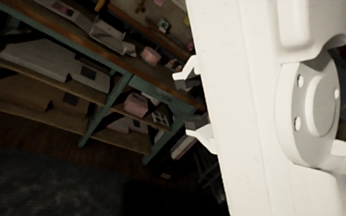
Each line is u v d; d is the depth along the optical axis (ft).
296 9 0.245
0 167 4.219
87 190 4.881
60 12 3.989
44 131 5.322
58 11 3.971
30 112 4.857
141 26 5.930
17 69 4.089
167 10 5.871
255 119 0.383
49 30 3.792
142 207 5.531
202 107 5.575
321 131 0.331
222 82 0.413
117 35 5.218
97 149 6.006
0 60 4.029
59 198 4.370
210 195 7.879
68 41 3.972
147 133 7.152
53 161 4.867
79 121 5.638
